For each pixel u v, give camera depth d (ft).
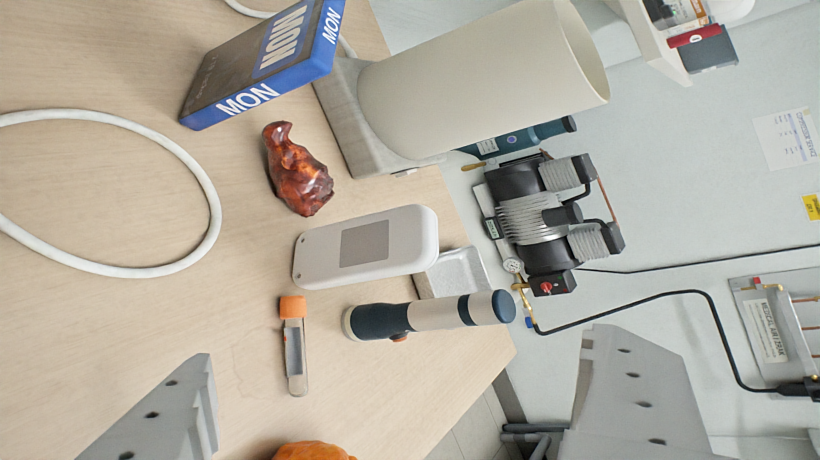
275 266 1.227
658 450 0.170
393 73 1.458
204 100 1.096
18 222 0.826
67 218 0.891
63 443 0.783
